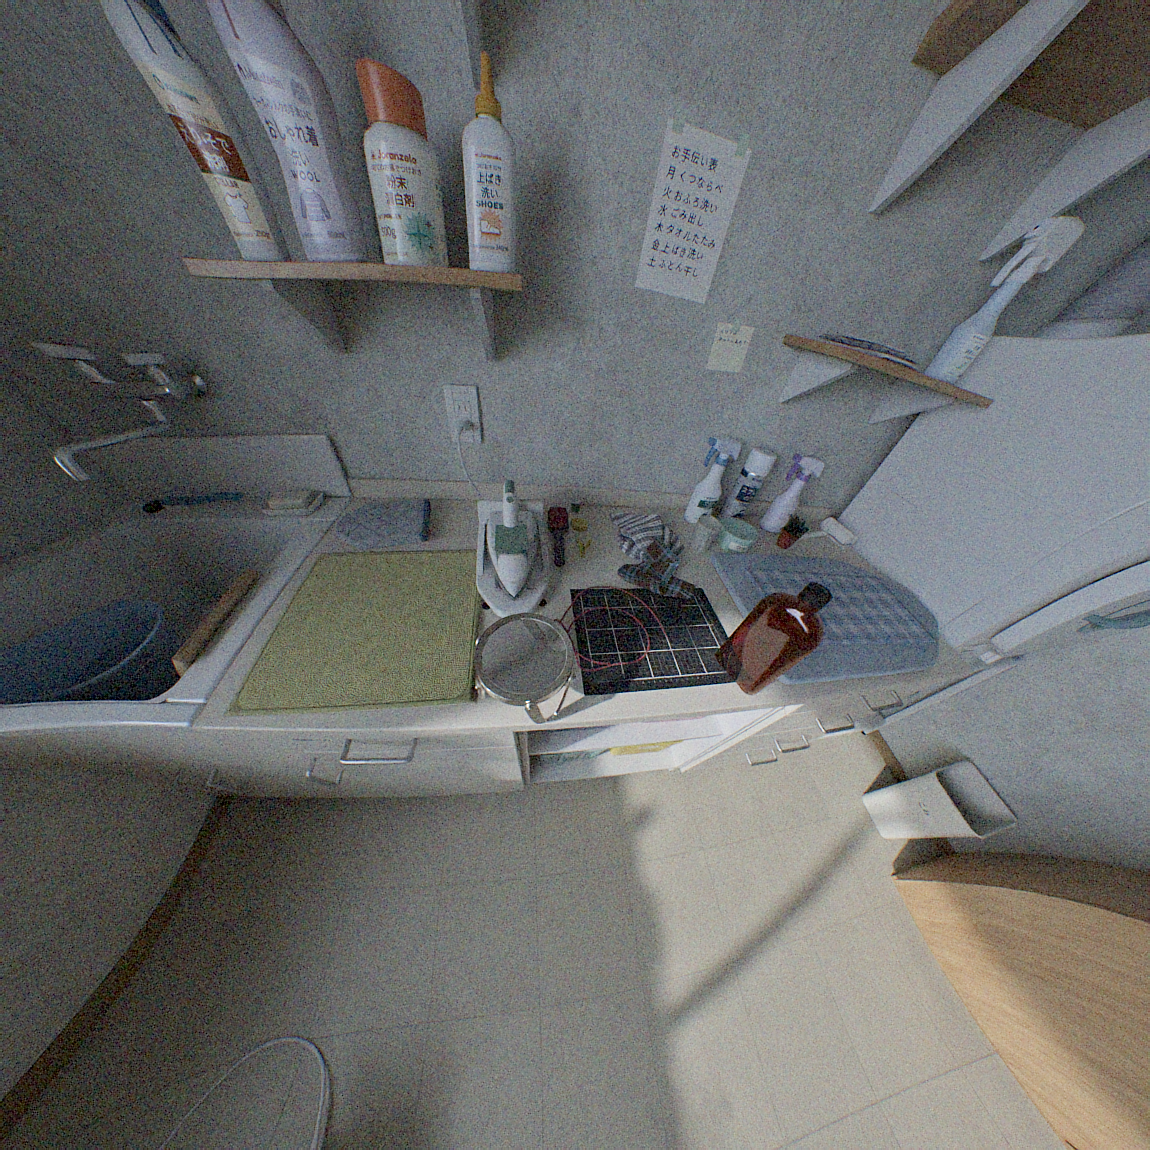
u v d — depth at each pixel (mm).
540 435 679
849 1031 656
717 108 338
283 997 597
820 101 338
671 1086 579
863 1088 601
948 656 580
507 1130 521
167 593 657
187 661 370
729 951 767
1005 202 420
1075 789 695
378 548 600
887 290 504
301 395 549
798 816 1046
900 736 1169
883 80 333
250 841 792
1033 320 548
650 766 1065
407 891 790
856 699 616
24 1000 492
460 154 351
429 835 897
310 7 273
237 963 619
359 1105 521
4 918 466
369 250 413
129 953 583
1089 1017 539
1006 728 832
